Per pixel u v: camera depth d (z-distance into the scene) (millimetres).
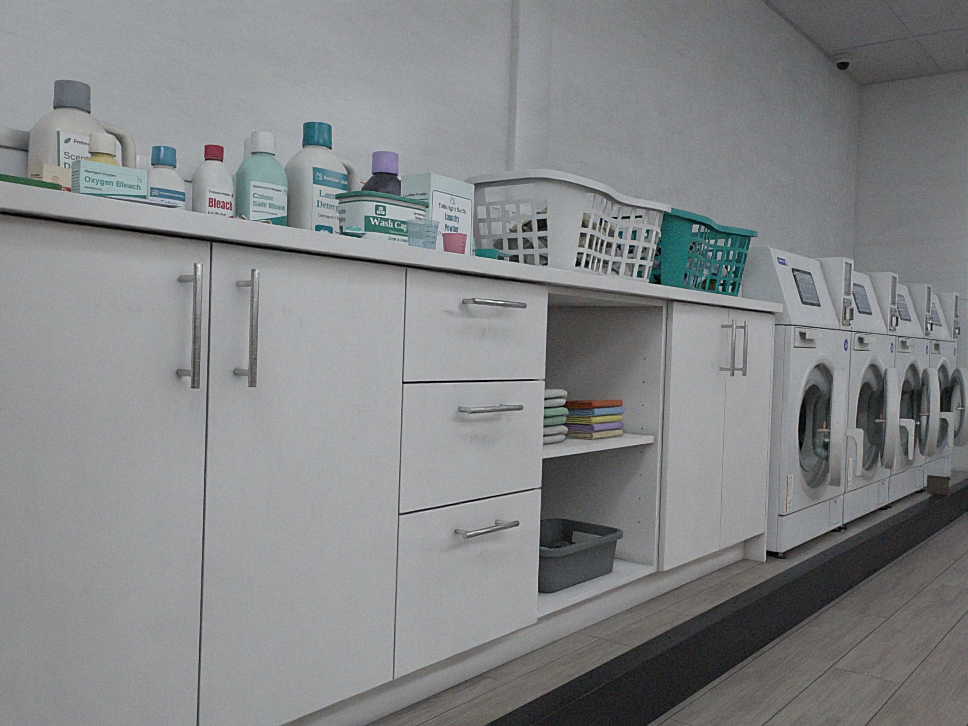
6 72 1812
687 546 2530
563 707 1742
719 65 4507
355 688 1514
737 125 4716
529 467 1896
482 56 3009
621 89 3748
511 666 1955
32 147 1656
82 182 1214
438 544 1670
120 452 1161
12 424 1053
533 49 3179
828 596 3064
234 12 2230
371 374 1514
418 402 1610
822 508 3383
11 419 1052
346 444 1475
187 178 1989
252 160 1798
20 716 1075
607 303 2346
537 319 1898
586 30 3515
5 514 1051
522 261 2178
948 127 6061
